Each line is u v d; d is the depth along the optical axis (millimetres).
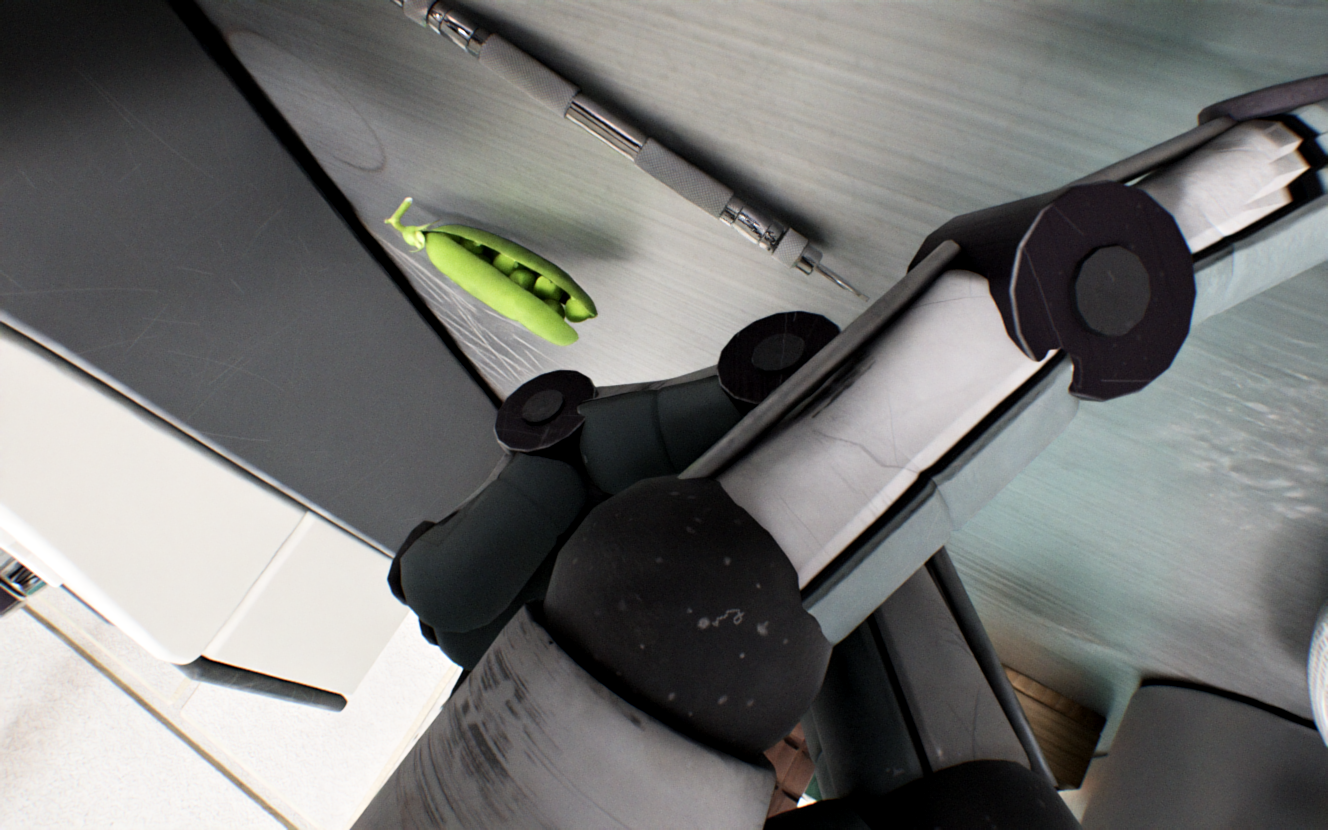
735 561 60
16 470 274
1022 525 255
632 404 106
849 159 158
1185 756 272
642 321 280
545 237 264
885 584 64
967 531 282
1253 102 75
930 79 132
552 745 57
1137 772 283
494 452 511
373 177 301
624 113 184
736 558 60
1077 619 296
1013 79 124
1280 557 193
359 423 396
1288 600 207
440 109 229
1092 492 215
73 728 688
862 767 68
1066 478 216
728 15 144
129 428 302
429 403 435
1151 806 271
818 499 64
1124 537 226
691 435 103
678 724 58
